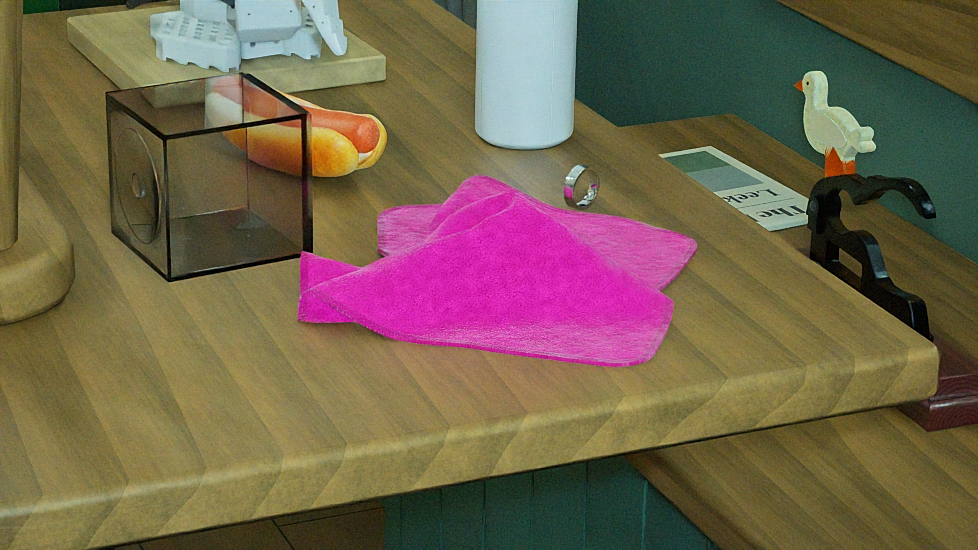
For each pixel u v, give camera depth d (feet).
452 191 4.206
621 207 4.146
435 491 7.180
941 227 6.679
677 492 5.329
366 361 3.520
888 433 5.493
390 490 3.300
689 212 4.129
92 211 4.080
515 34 4.322
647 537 5.808
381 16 5.237
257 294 3.751
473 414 3.358
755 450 5.399
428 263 3.629
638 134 7.461
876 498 5.189
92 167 4.288
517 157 4.381
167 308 3.692
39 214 3.788
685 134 7.470
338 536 8.037
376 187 4.218
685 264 3.891
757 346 3.598
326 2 3.933
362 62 4.754
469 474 3.344
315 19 3.928
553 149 4.426
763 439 5.452
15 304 3.593
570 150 4.423
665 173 4.314
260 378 3.457
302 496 3.246
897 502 5.174
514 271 3.643
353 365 3.506
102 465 3.189
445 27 5.166
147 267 3.848
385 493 3.300
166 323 3.638
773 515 5.107
